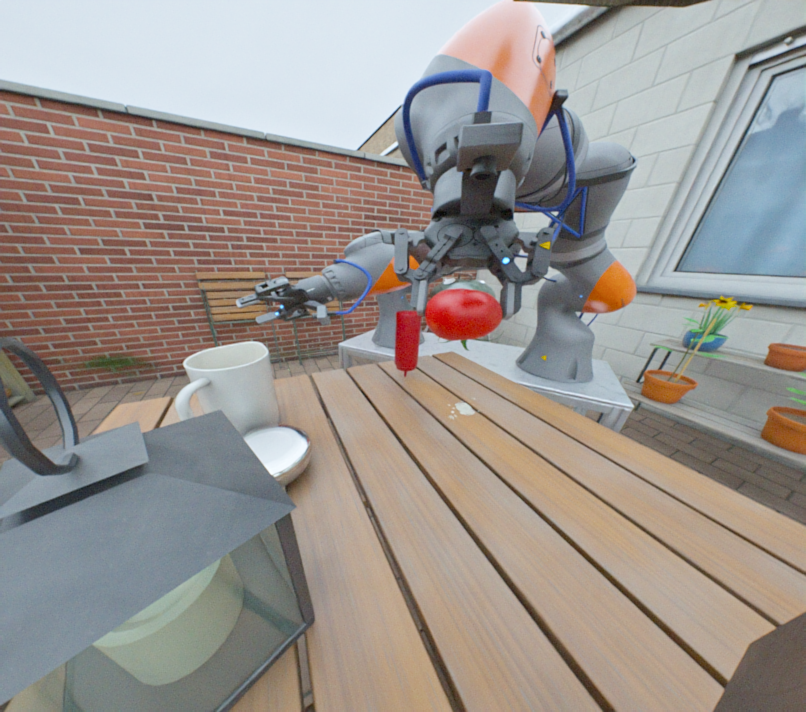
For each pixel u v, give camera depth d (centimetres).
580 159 38.5
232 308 178.7
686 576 24.5
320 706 16.9
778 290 117.2
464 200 20.8
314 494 31.8
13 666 8.3
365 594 22.6
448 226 24.0
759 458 122.2
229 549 12.0
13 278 135.0
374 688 17.7
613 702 17.4
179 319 173.4
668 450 125.6
